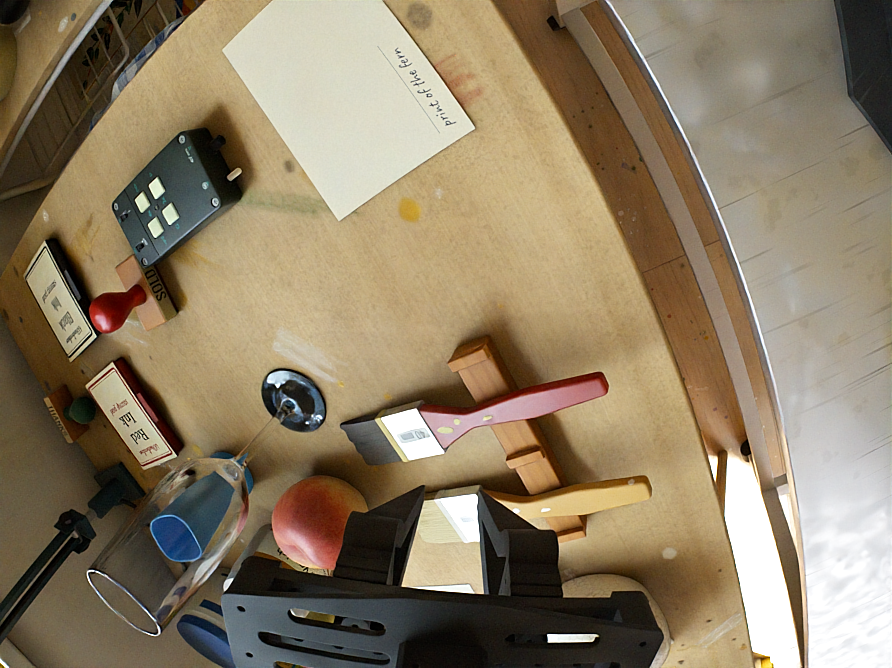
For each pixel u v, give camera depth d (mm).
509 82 263
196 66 301
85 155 357
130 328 424
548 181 282
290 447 427
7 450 466
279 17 273
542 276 307
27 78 361
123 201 335
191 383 429
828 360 305
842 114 234
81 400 474
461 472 389
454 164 292
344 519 373
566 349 323
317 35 274
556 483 351
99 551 528
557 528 369
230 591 149
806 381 317
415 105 281
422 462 394
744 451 1081
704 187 295
